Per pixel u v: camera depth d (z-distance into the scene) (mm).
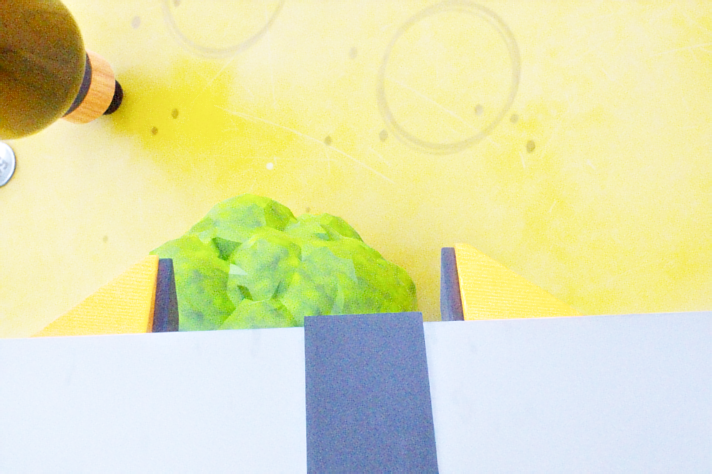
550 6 753
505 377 178
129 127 846
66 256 852
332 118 794
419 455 168
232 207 690
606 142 732
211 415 175
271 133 808
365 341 182
